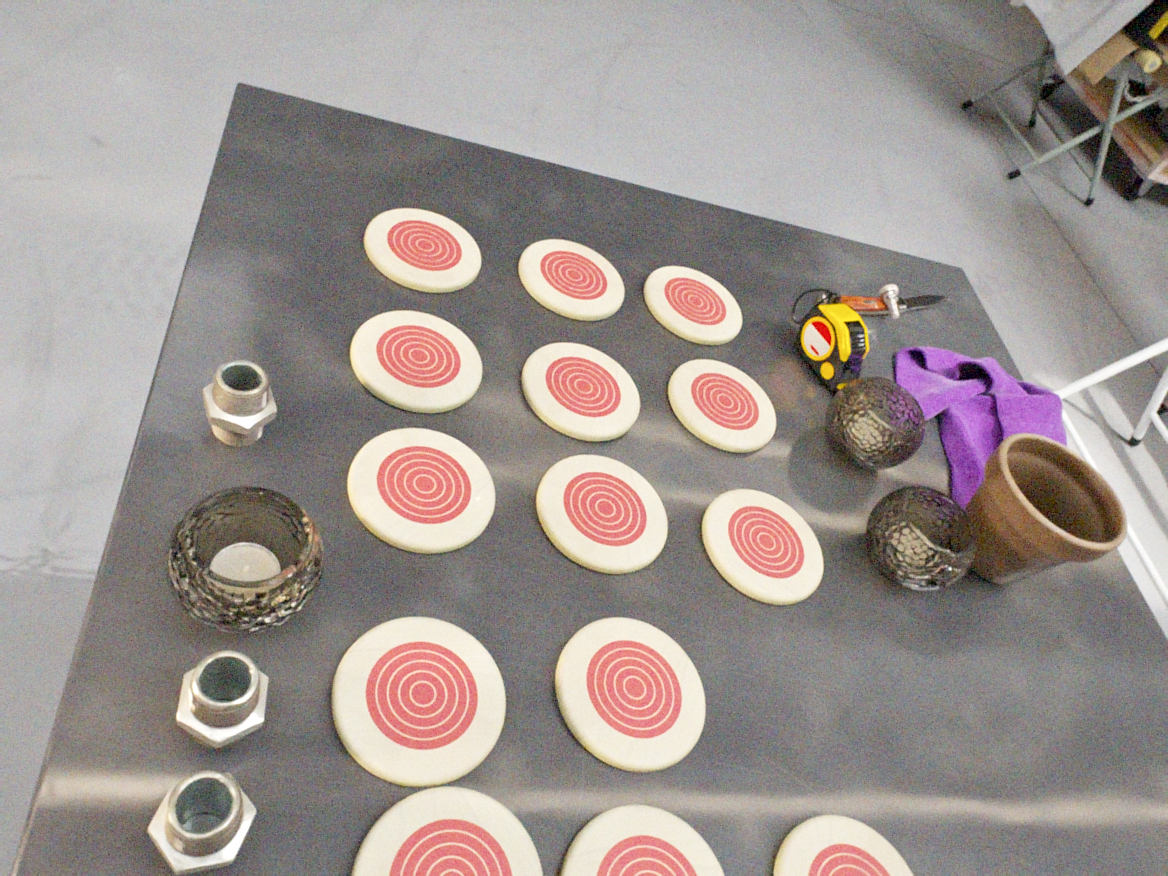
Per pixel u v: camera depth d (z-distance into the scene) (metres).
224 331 0.637
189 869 0.399
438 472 0.611
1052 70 4.095
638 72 2.894
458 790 0.481
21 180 1.697
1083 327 2.832
